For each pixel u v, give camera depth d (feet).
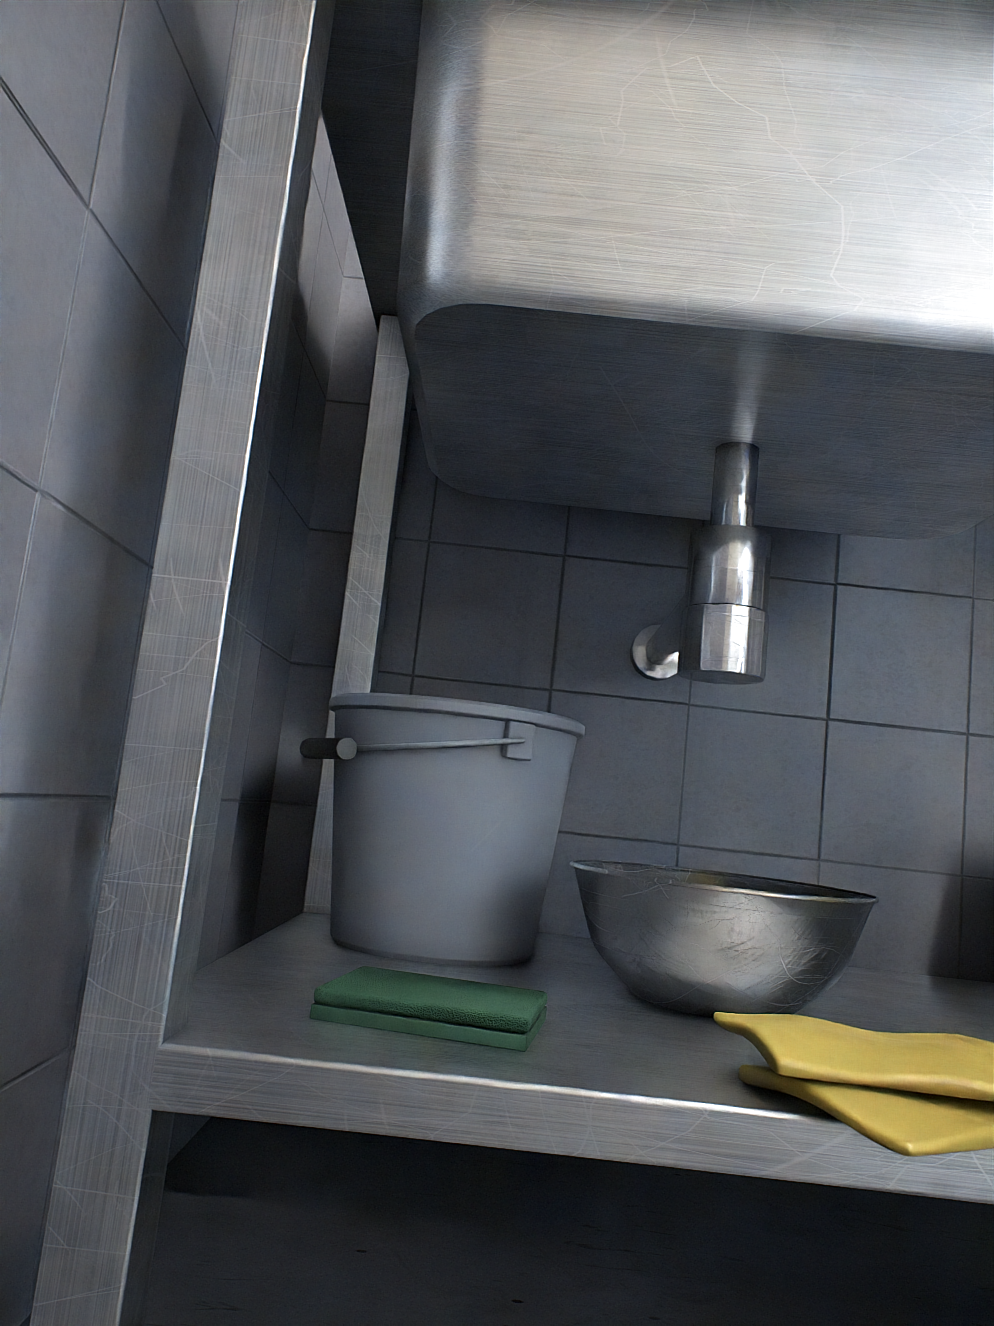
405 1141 3.027
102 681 1.898
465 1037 1.674
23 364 1.491
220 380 1.619
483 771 2.452
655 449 2.520
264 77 1.696
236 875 3.050
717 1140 1.456
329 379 3.624
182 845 1.513
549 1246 2.408
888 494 2.665
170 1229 2.287
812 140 1.874
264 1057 1.471
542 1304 2.124
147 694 1.545
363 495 3.359
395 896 2.443
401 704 2.449
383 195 2.769
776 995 2.041
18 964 1.680
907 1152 1.305
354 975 1.877
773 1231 2.648
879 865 3.385
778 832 3.399
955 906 3.366
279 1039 1.567
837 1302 2.283
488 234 1.853
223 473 1.597
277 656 3.278
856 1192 3.012
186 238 2.091
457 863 2.436
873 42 1.895
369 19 2.147
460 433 2.554
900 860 3.387
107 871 1.507
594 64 1.890
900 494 2.656
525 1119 1.459
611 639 3.492
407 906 2.433
